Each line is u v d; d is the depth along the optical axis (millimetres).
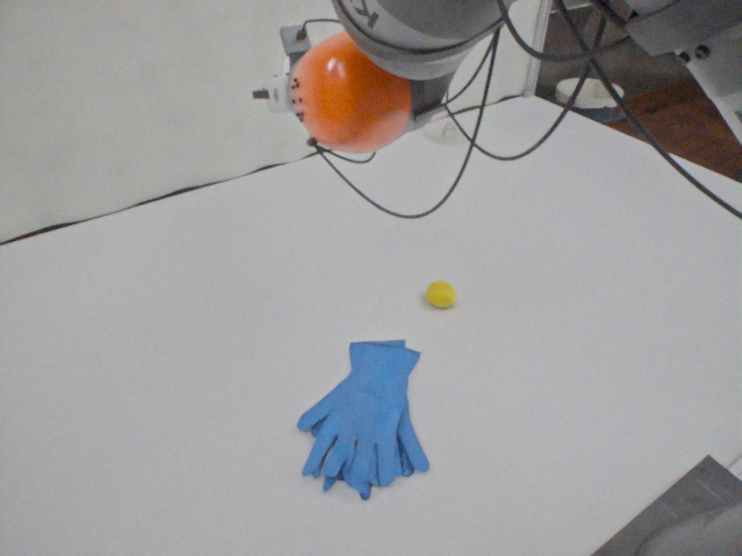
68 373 755
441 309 852
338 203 1111
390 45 378
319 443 641
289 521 586
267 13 1040
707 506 558
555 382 734
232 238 1014
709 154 2785
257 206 1105
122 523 586
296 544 566
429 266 940
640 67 2920
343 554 558
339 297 878
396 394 697
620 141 1330
